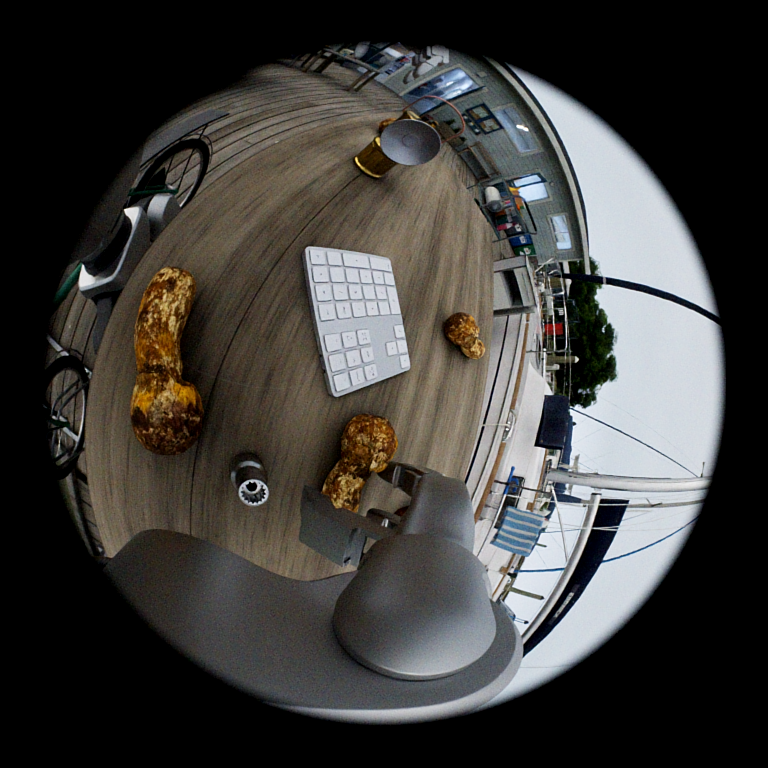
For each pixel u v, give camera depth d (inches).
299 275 6.47
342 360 7.45
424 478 4.79
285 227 5.78
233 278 4.90
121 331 2.35
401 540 2.20
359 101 35.68
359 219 8.02
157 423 2.37
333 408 7.72
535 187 203.20
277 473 6.17
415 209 10.96
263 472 5.09
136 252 3.50
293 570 6.07
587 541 51.24
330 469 7.63
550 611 37.22
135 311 2.66
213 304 4.58
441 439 13.10
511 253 201.98
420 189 11.49
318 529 3.50
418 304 11.04
